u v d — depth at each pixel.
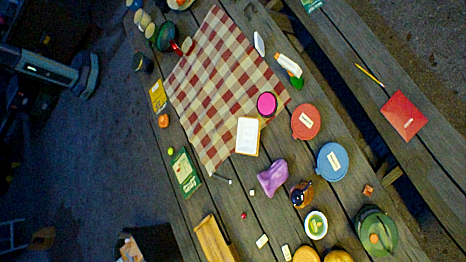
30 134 3.951
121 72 2.669
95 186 2.662
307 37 1.636
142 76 1.338
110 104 2.699
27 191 3.727
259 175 0.830
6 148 4.553
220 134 1.015
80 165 2.894
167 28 1.236
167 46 1.245
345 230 0.739
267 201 0.889
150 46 1.340
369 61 1.033
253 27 1.017
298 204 0.658
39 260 3.213
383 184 0.973
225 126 1.004
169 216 1.495
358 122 1.405
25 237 3.551
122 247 1.628
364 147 1.366
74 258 2.741
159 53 1.291
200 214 1.027
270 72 0.950
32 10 2.375
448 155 0.841
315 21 1.189
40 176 3.520
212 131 1.044
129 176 2.367
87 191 2.741
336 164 0.725
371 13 1.434
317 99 0.845
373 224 0.564
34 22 2.465
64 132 3.243
